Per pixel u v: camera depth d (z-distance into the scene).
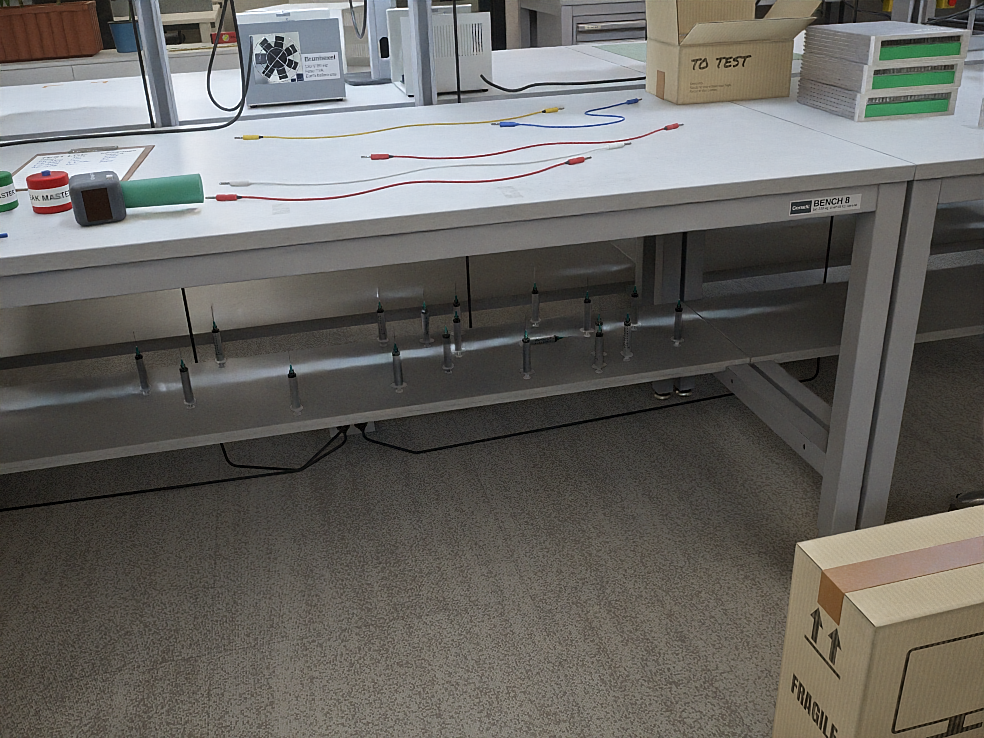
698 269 2.422
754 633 1.713
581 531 2.025
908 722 1.166
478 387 2.031
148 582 1.921
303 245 1.310
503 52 3.026
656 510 2.086
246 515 2.132
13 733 1.559
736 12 2.168
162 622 1.805
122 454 1.861
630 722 1.533
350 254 1.331
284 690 1.629
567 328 2.310
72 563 1.989
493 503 2.138
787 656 1.295
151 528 2.099
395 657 1.694
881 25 1.903
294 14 2.421
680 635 1.717
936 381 2.603
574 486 2.189
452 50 2.230
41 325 2.470
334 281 2.692
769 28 1.946
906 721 1.164
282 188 1.489
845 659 1.150
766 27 1.938
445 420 2.510
